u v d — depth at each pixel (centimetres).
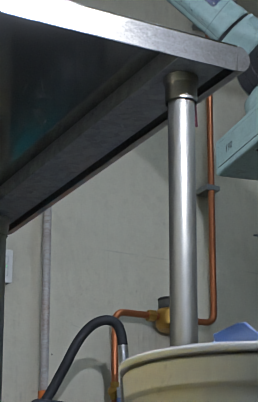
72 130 180.3
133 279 370.7
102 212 370.9
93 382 354.7
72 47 152.4
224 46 150.6
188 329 144.0
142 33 144.4
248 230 398.6
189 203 148.5
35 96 169.1
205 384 105.8
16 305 347.9
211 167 386.2
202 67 151.4
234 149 210.9
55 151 186.3
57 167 191.7
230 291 388.7
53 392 308.1
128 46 151.9
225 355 105.0
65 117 177.1
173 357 109.0
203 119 400.4
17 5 136.2
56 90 166.8
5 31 148.0
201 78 155.0
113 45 151.7
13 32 148.2
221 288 387.1
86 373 354.3
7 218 220.2
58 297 355.7
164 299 363.3
